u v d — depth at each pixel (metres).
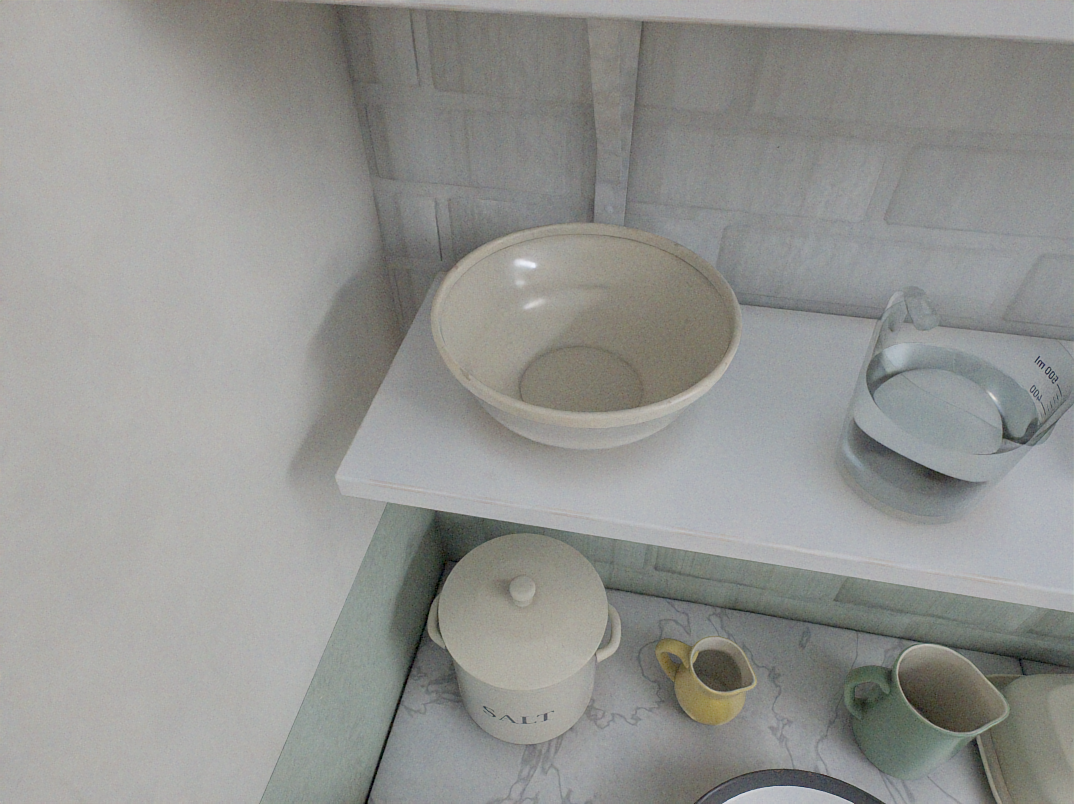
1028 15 0.225
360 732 0.734
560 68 0.481
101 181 0.303
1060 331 0.552
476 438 0.481
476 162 0.543
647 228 0.555
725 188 0.519
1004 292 0.537
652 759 0.801
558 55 0.475
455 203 0.573
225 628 0.449
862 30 0.238
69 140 0.284
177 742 0.414
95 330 0.310
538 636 0.705
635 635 0.905
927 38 0.426
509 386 0.493
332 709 0.648
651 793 0.776
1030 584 0.401
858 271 0.546
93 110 0.294
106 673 0.346
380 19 0.481
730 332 0.437
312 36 0.457
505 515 0.452
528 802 0.771
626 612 0.928
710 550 0.435
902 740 0.732
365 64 0.505
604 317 0.534
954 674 0.755
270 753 0.536
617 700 0.847
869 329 0.559
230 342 0.413
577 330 0.534
